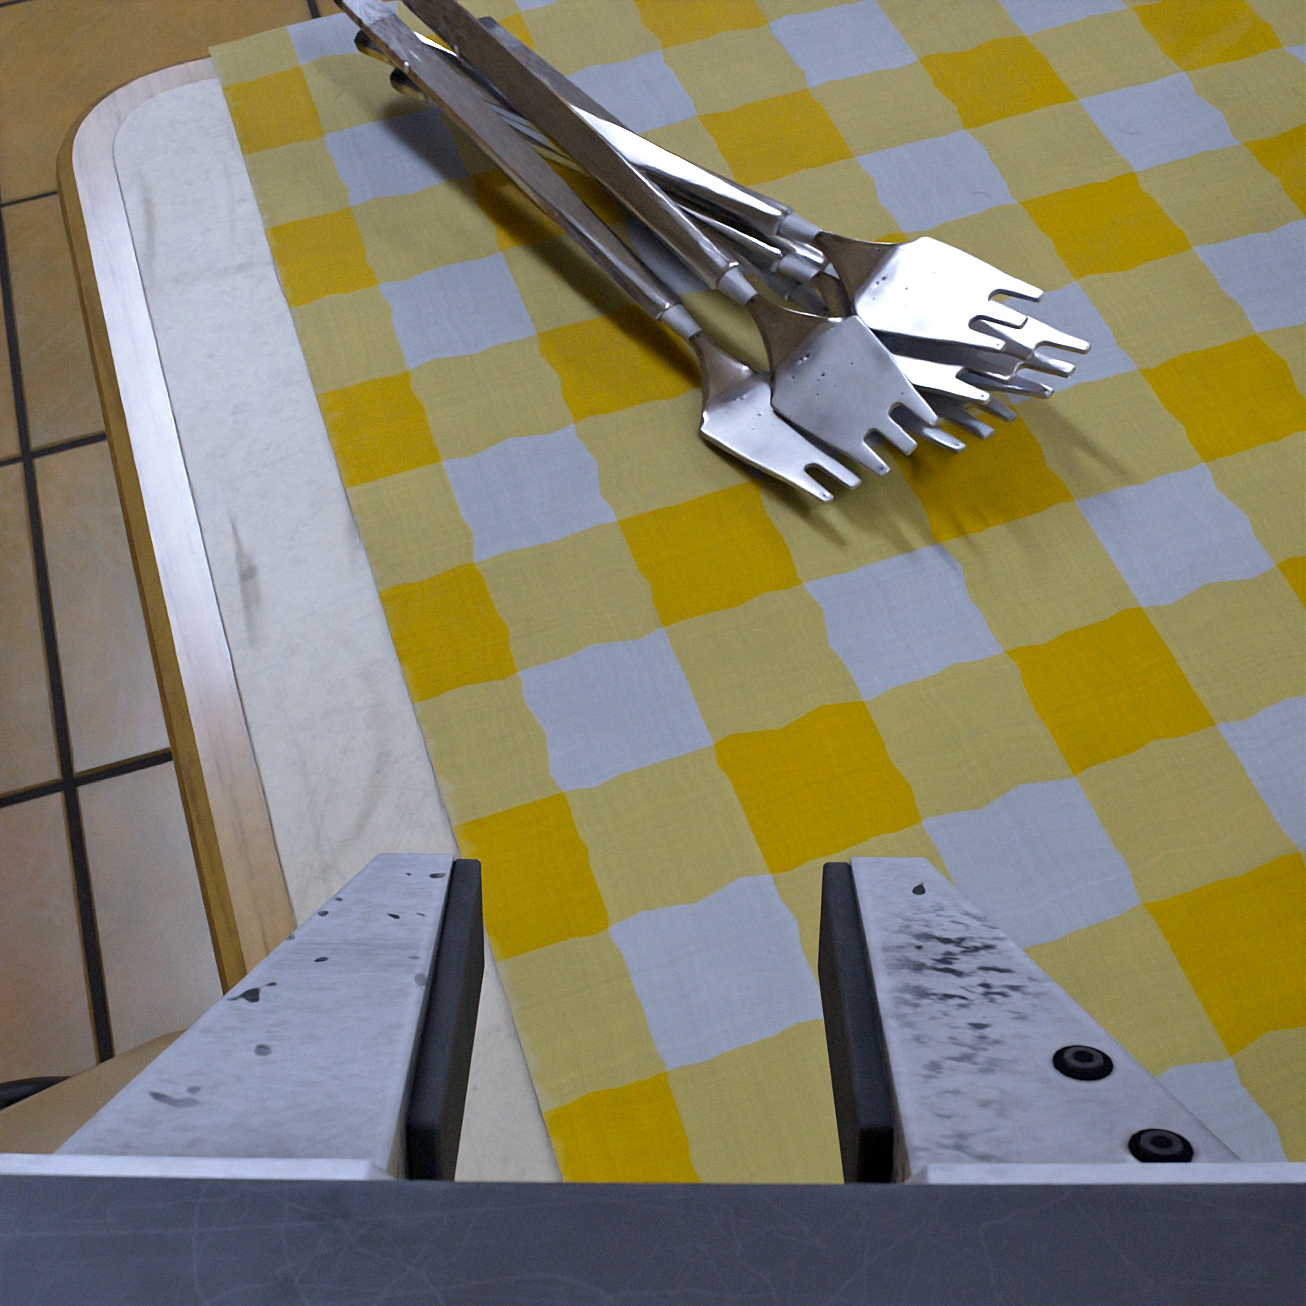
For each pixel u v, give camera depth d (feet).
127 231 1.361
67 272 5.143
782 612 1.112
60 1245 0.255
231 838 1.041
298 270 1.318
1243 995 0.948
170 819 4.041
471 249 1.321
